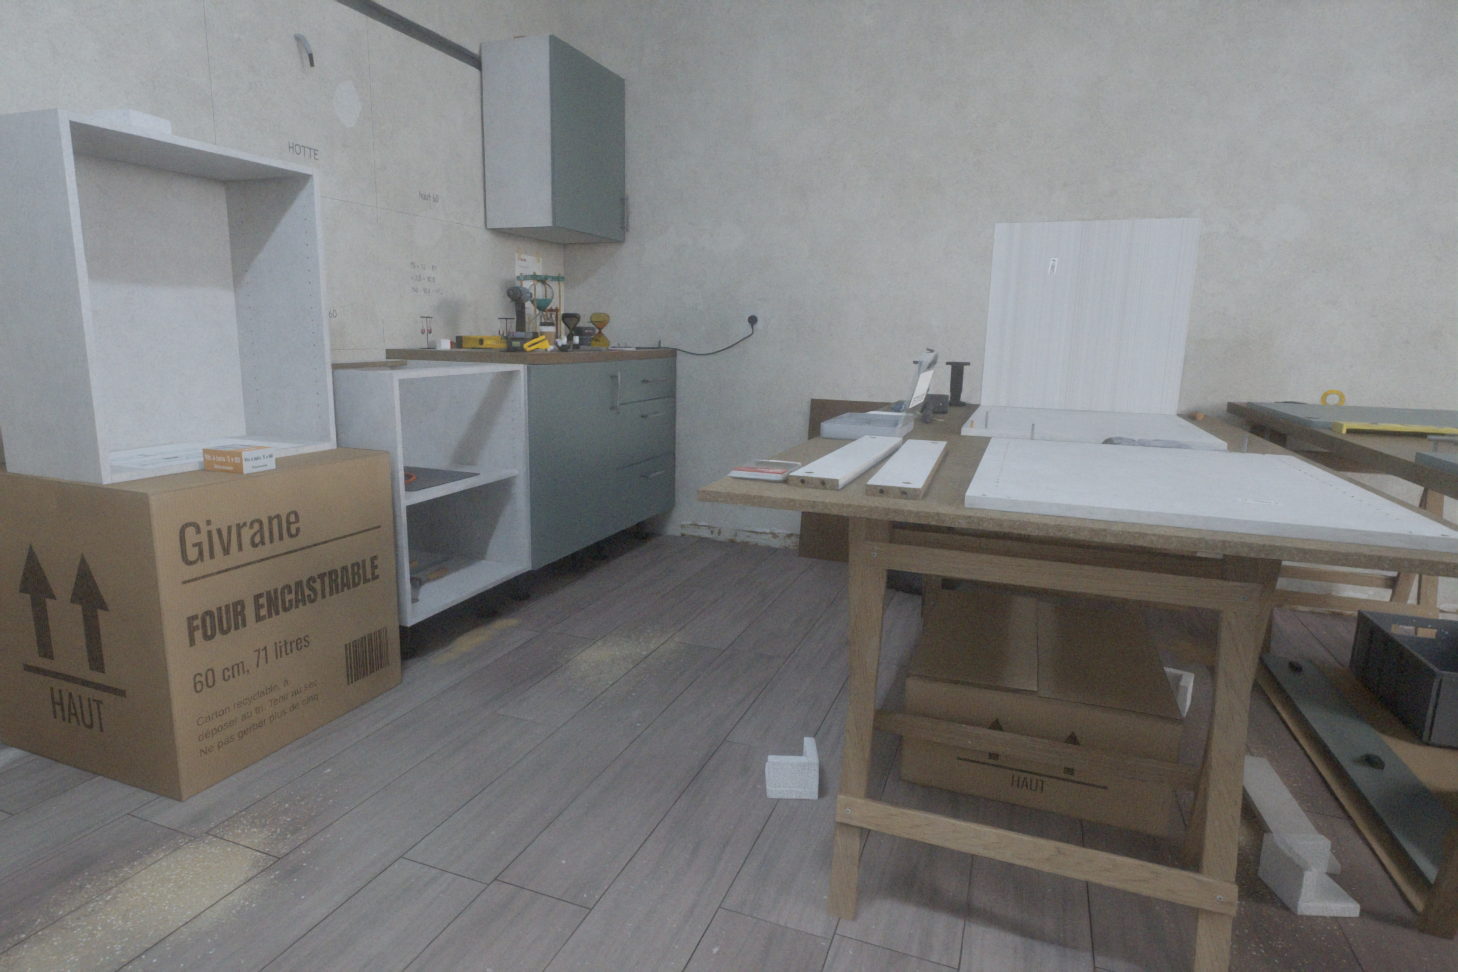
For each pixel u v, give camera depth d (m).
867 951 1.321
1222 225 2.958
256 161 1.901
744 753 1.935
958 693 1.746
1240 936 1.371
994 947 1.335
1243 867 1.552
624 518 3.462
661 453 3.755
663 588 3.164
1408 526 0.978
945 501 1.159
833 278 3.508
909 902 1.437
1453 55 2.649
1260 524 0.994
